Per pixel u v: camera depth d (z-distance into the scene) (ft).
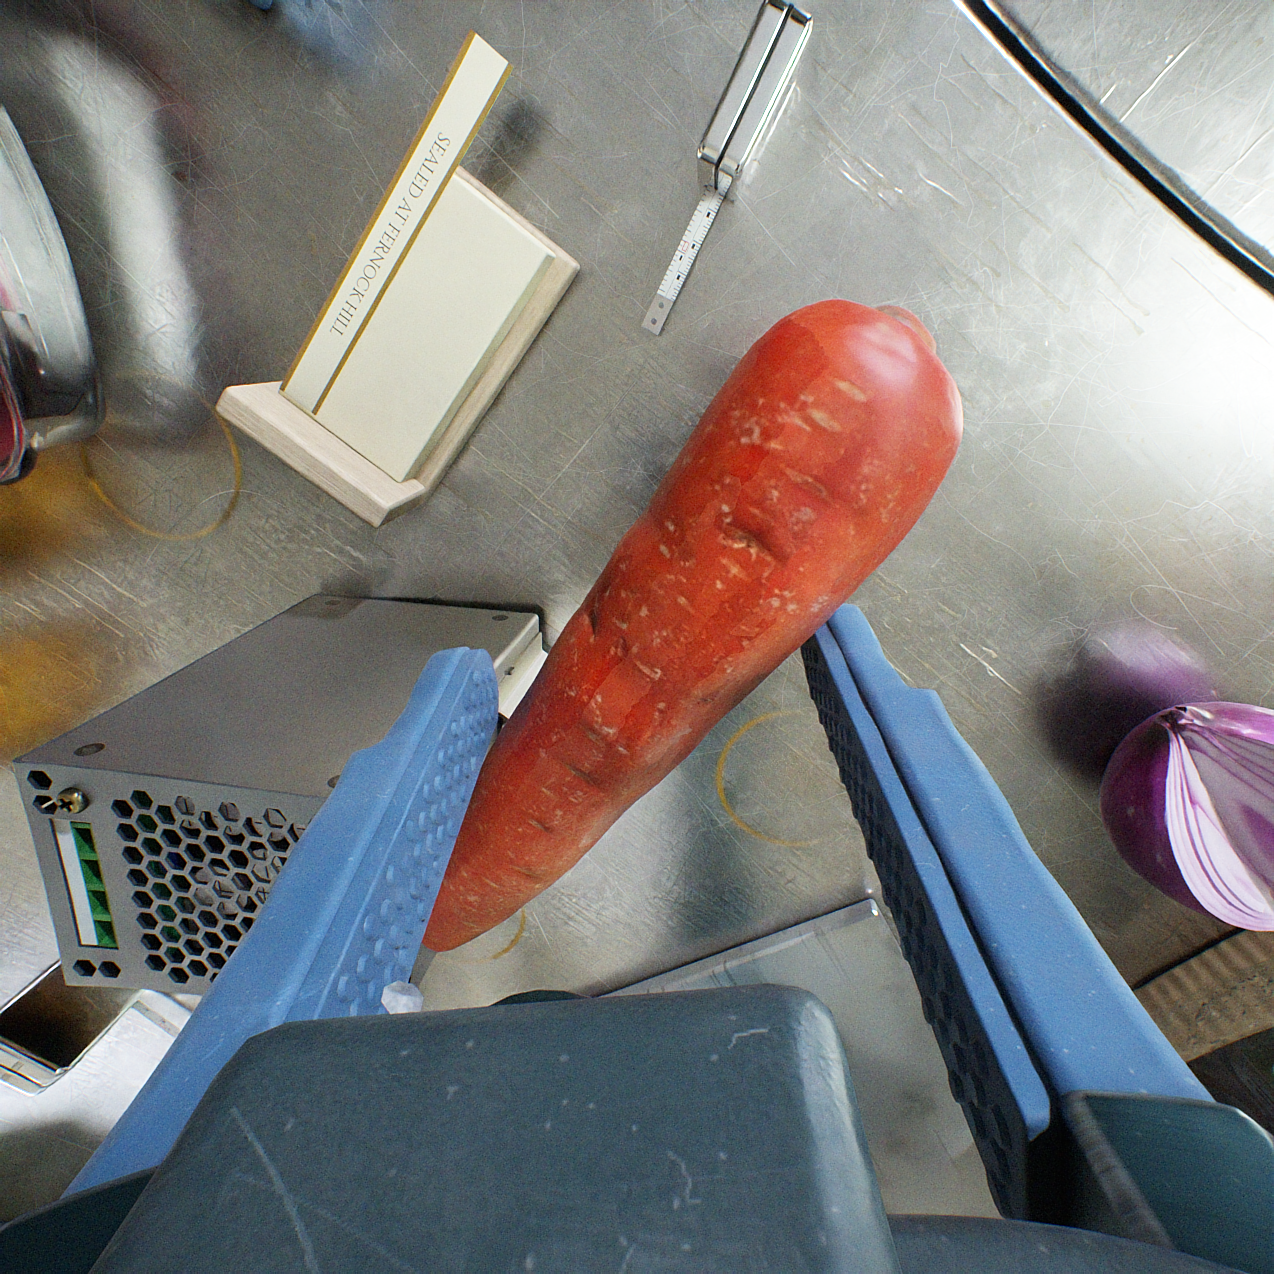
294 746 0.615
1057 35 0.706
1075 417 0.811
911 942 0.293
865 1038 1.083
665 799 1.021
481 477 0.893
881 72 0.723
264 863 0.578
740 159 0.643
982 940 0.242
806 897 1.053
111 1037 1.268
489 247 0.728
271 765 0.587
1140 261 0.756
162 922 0.617
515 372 0.848
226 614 0.986
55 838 0.603
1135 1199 0.178
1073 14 0.702
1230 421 0.799
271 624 0.861
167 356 0.878
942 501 0.854
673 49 0.731
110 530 0.960
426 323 0.757
